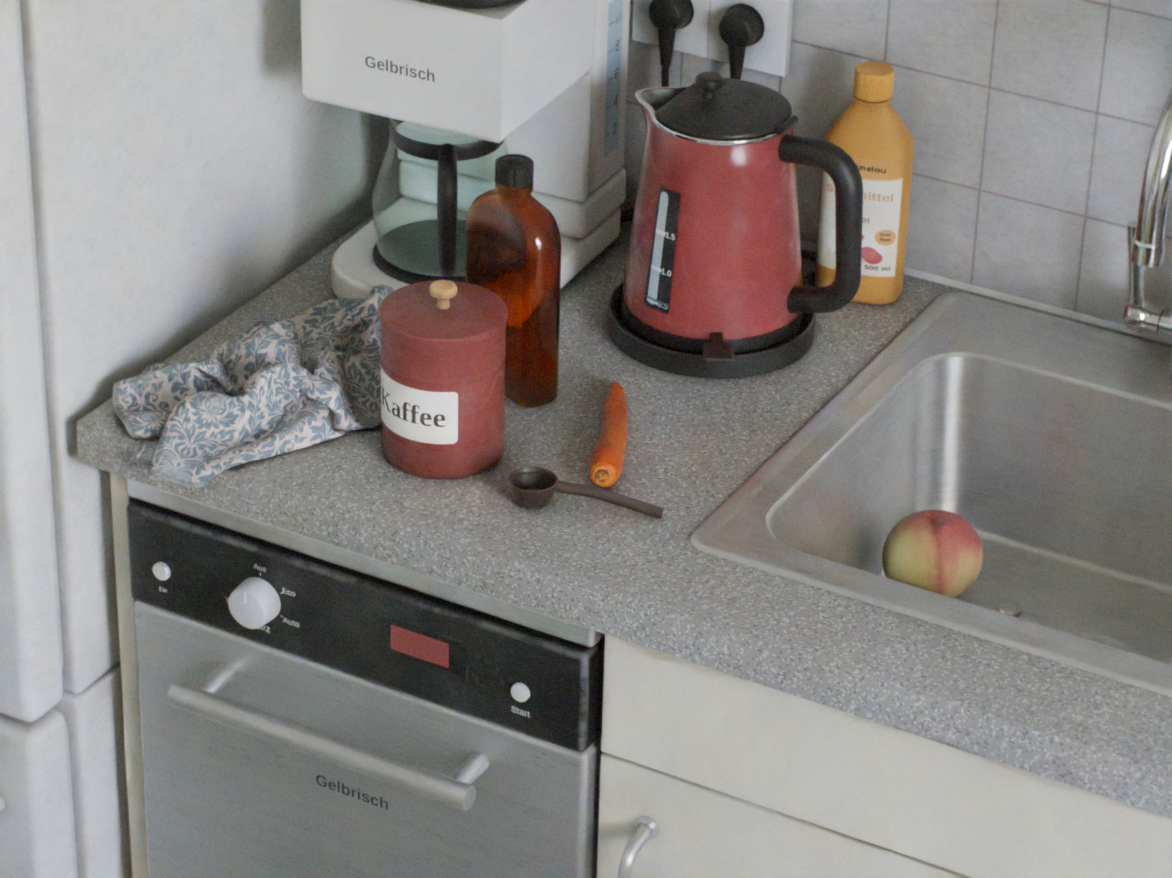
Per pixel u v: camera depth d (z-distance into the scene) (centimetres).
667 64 304.9
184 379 280.8
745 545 263.6
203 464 272.0
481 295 271.1
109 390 285.1
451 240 285.6
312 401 276.7
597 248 304.2
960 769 253.5
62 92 267.2
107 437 277.2
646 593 257.7
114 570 293.6
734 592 258.1
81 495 285.7
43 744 291.2
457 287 272.2
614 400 279.5
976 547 285.9
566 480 272.0
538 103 284.6
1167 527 289.1
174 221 286.8
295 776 288.4
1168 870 248.1
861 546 286.9
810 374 288.3
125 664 294.5
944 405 293.6
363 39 281.2
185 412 274.4
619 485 271.5
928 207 301.0
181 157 285.0
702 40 303.7
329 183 308.1
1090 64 286.6
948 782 254.7
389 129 291.7
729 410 282.5
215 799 294.8
